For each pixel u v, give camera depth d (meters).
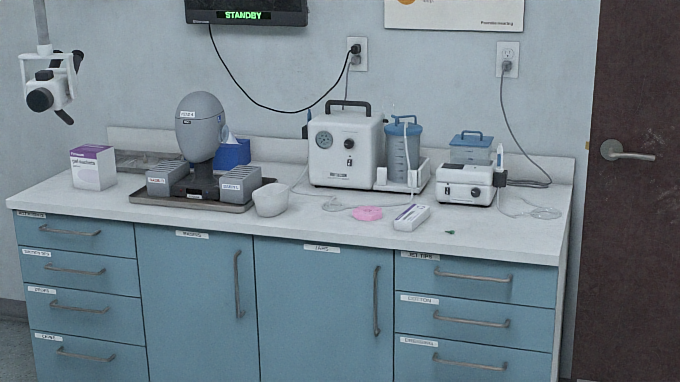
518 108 2.762
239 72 3.026
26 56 2.533
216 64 3.044
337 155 2.719
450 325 2.409
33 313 2.877
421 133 2.889
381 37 2.828
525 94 2.741
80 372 2.895
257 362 2.655
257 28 2.953
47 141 3.375
